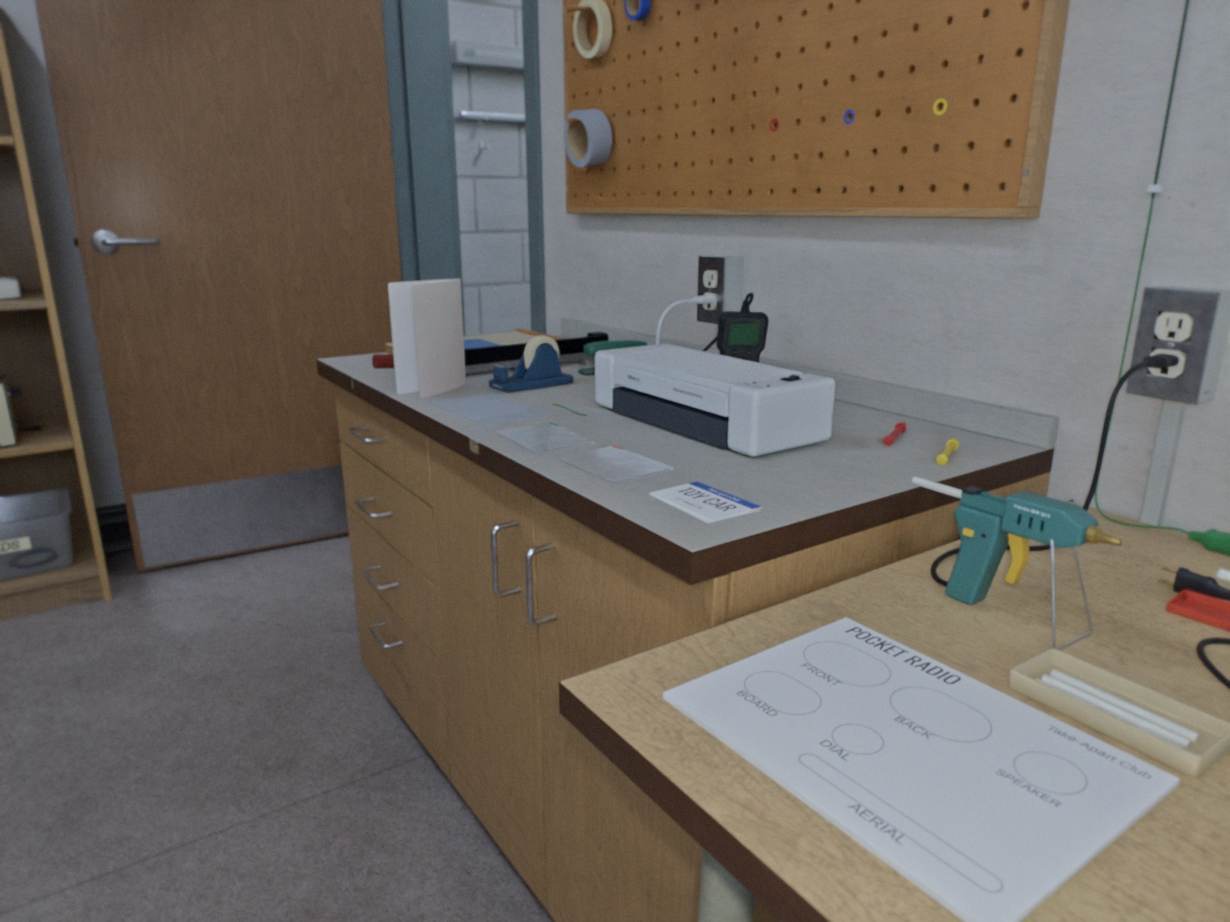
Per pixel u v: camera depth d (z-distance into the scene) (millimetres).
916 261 1176
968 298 1120
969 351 1131
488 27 3049
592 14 1659
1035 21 961
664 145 1542
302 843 1495
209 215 2439
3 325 2441
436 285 1317
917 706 604
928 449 1046
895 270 1208
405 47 2633
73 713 1880
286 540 2786
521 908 1356
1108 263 967
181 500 2596
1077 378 1018
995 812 498
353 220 2636
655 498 871
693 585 791
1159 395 904
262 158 2469
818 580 846
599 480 928
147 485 2539
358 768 1694
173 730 1818
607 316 1844
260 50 2397
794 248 1360
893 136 1140
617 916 1037
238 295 2530
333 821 1548
